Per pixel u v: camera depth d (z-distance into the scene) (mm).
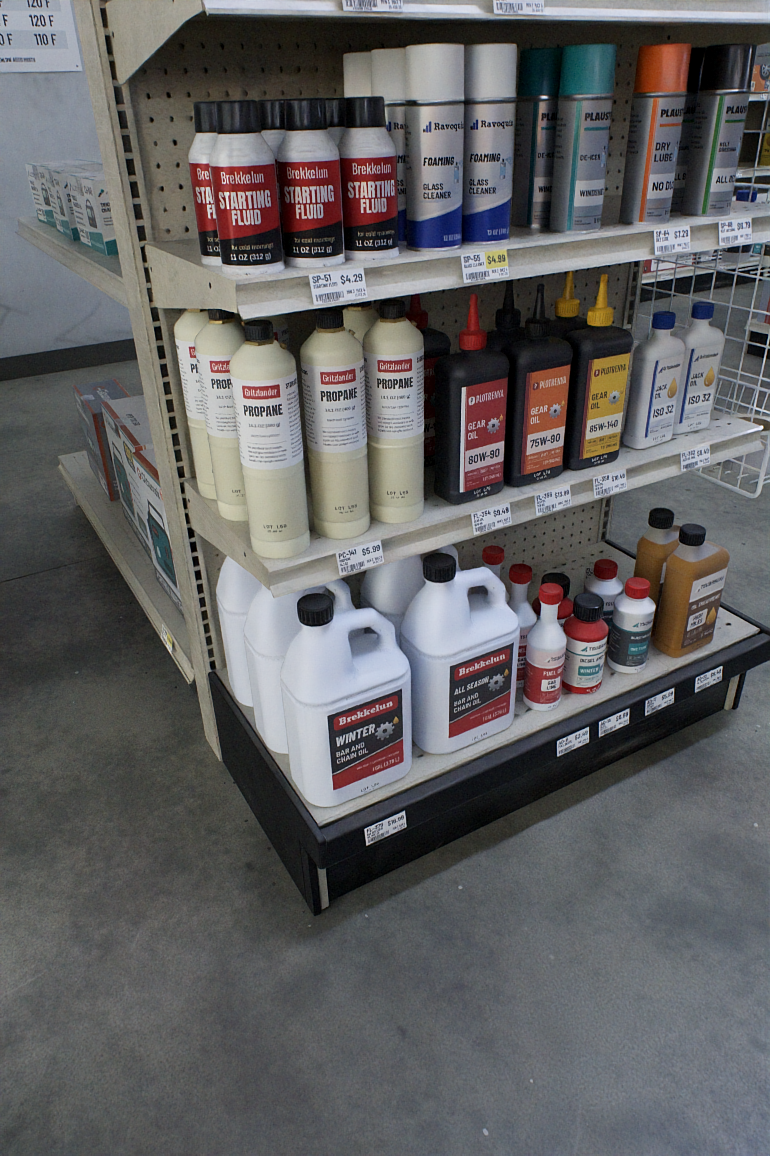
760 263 1304
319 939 1179
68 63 3283
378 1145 945
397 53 893
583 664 1294
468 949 1159
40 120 3323
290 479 960
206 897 1247
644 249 1062
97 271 1448
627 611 1313
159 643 1840
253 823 1372
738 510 2340
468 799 1193
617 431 1211
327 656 1033
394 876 1271
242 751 1325
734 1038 1040
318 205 844
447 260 927
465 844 1322
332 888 1218
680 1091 987
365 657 1090
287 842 1225
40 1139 960
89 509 2120
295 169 828
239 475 1065
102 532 2015
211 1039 1057
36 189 1921
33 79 3254
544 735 1250
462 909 1216
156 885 1269
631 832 1334
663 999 1087
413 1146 943
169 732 1578
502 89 891
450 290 1325
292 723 1087
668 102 1005
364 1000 1097
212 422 1036
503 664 1181
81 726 1600
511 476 1161
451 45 842
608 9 892
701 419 1333
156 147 1024
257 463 943
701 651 1419
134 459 1603
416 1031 1059
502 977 1120
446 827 1296
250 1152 942
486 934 1179
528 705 1299
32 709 1650
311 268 866
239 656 1268
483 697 1190
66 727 1599
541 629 1232
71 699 1674
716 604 1389
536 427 1131
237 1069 1023
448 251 937
